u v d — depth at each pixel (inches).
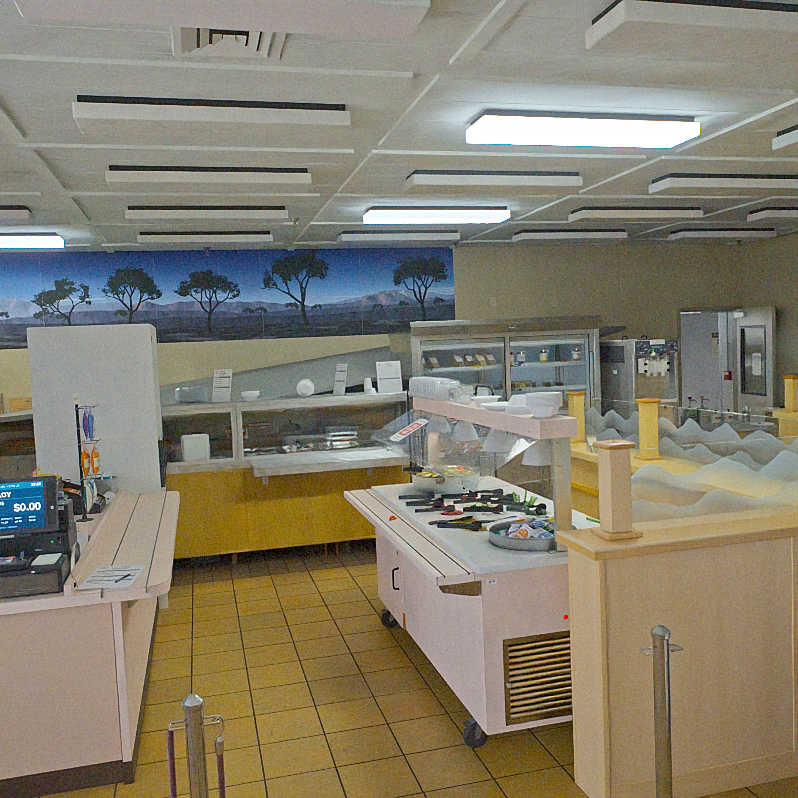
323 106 146.76
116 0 92.02
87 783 131.89
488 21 110.61
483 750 138.54
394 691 163.80
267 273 351.75
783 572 123.78
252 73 126.98
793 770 125.99
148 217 237.54
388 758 137.28
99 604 130.95
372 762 136.19
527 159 199.35
